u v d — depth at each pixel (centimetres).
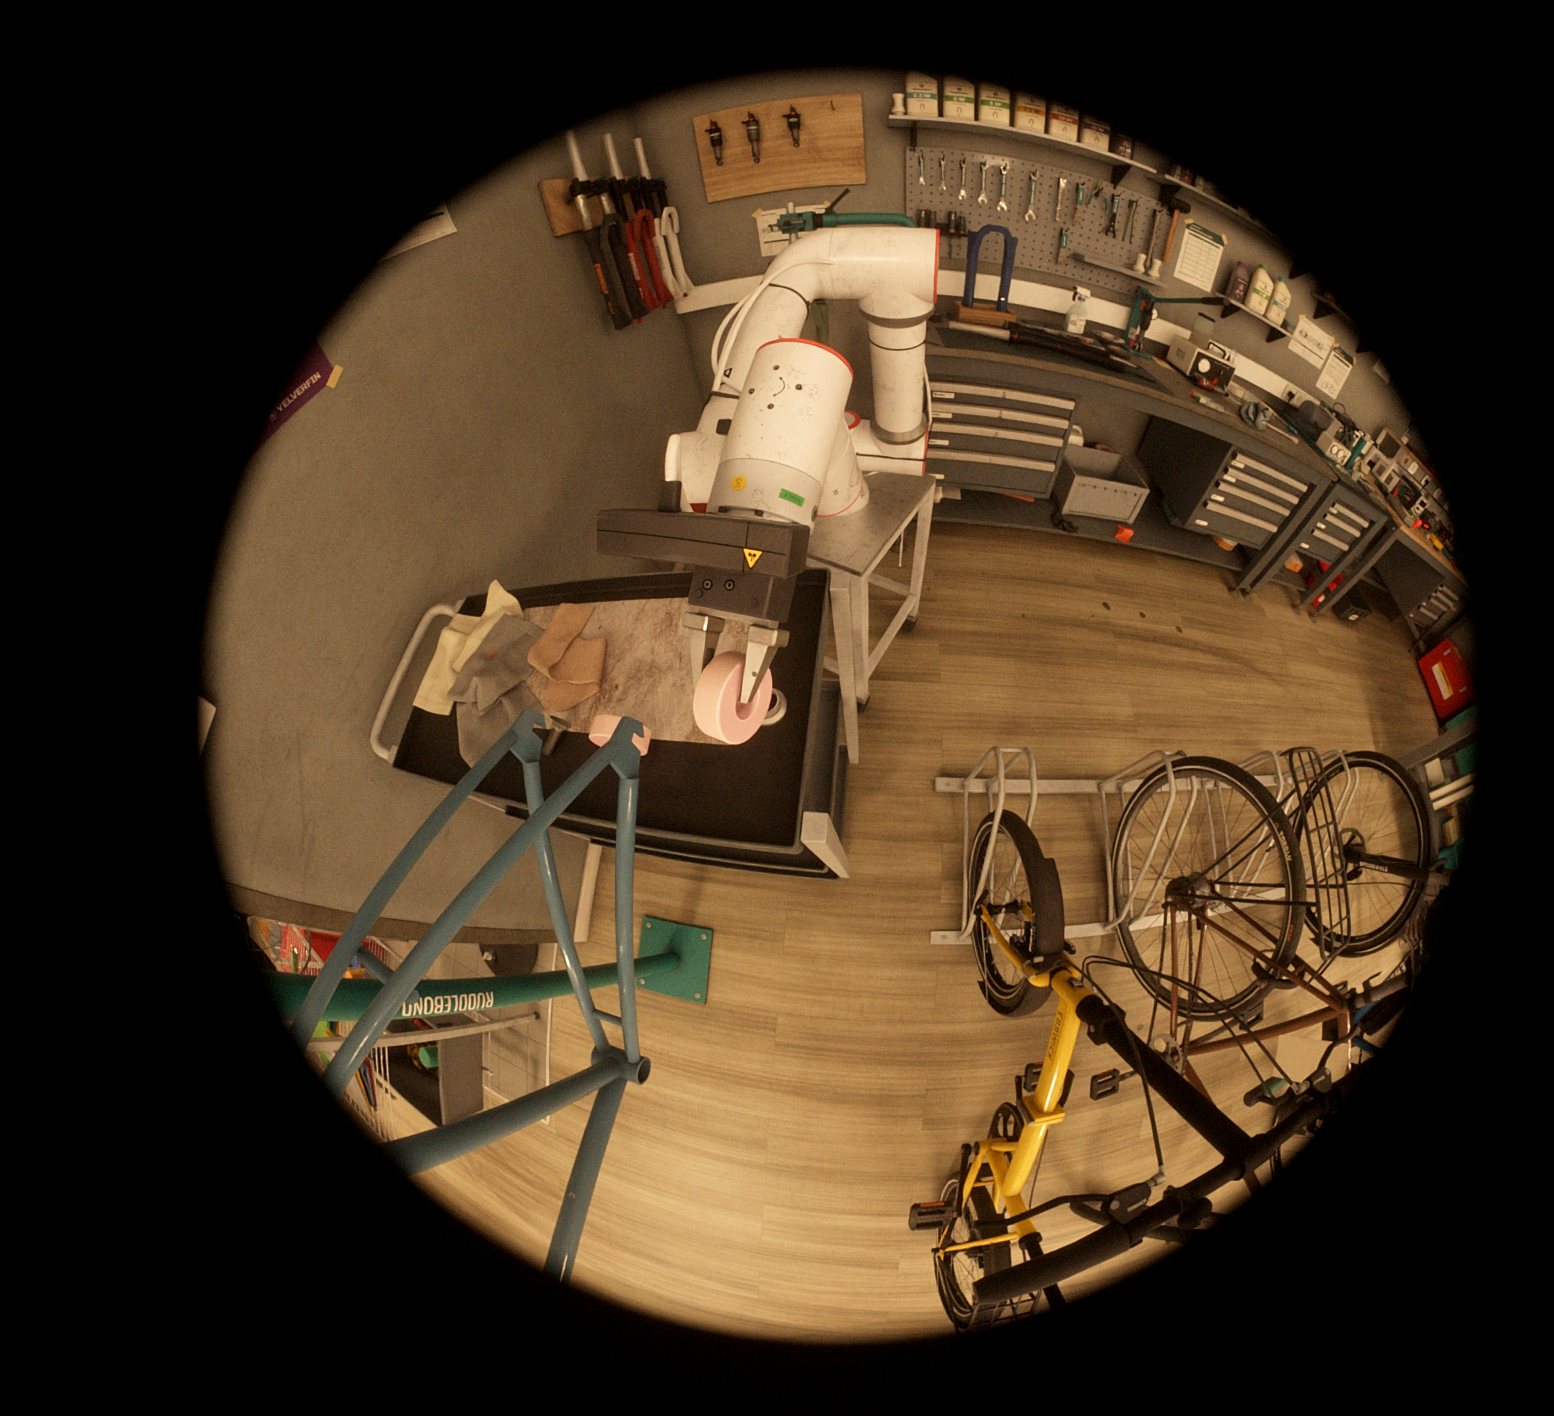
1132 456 171.0
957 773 130.7
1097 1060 84.5
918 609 160.6
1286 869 48.3
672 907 115.9
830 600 55.3
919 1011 99.1
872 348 52.1
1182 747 127.7
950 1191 64.6
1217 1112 18.1
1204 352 88.6
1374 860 55.1
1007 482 140.2
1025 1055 89.2
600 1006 100.4
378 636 47.4
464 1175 54.1
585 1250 47.6
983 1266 32.8
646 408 126.5
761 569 19.4
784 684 49.5
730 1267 52.6
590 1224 55.9
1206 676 140.1
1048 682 143.3
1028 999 64.7
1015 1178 43.4
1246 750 123.8
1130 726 133.3
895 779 131.2
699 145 56.7
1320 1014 29.3
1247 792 61.8
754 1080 90.8
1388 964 61.4
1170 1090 24.9
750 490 24.1
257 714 22.7
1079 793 124.0
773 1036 97.5
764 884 118.6
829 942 110.1
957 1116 82.2
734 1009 101.4
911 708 141.9
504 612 59.1
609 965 75.1
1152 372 98.2
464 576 67.5
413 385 39.0
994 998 82.5
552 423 83.2
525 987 47.6
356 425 30.7
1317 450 88.6
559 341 73.6
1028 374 97.4
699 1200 68.1
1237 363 98.0
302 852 29.0
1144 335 107.7
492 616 58.3
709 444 34.2
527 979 49.5
